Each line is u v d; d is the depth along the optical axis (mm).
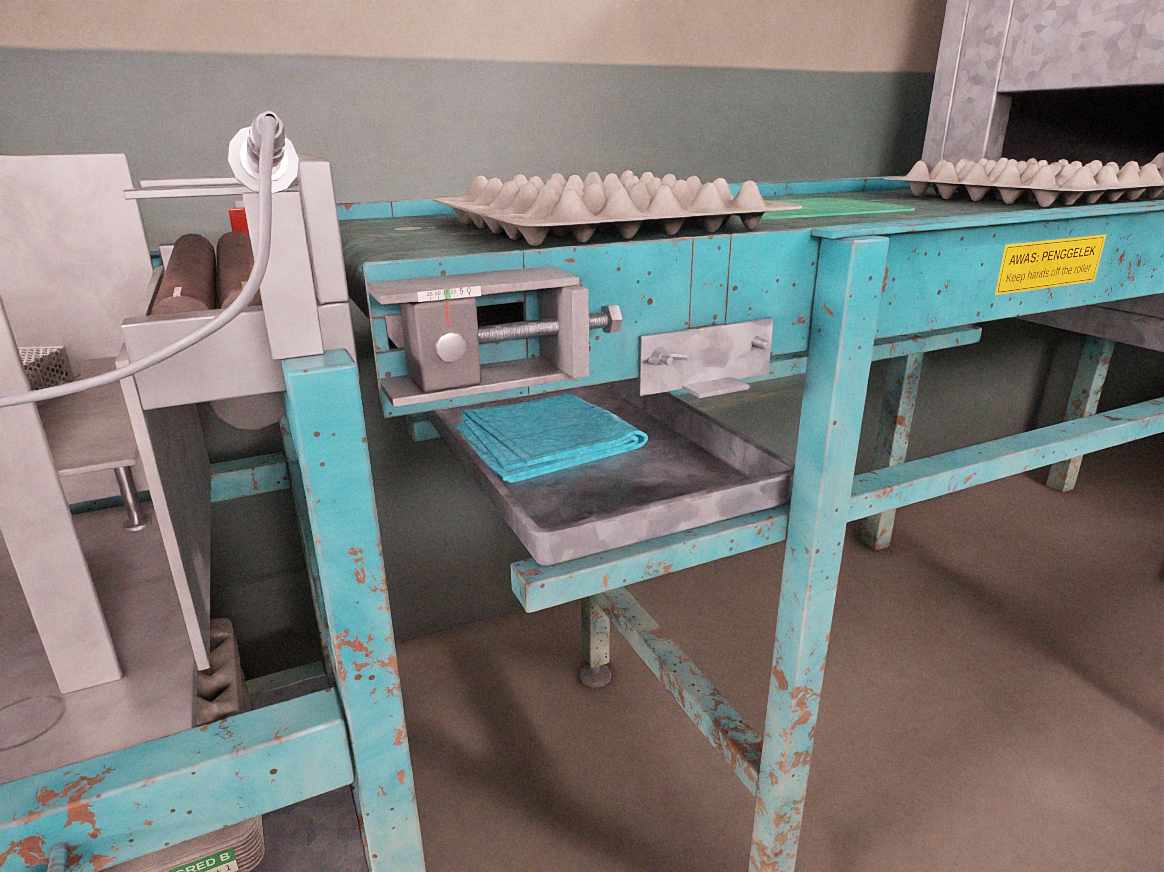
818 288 633
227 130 1037
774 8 1327
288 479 987
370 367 1243
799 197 1091
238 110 1034
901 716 1268
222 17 989
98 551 733
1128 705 1287
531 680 1360
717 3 1278
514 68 1172
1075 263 780
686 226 768
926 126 1573
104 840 471
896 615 1530
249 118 1043
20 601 656
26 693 547
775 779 831
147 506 821
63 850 456
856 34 1419
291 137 1073
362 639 501
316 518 456
